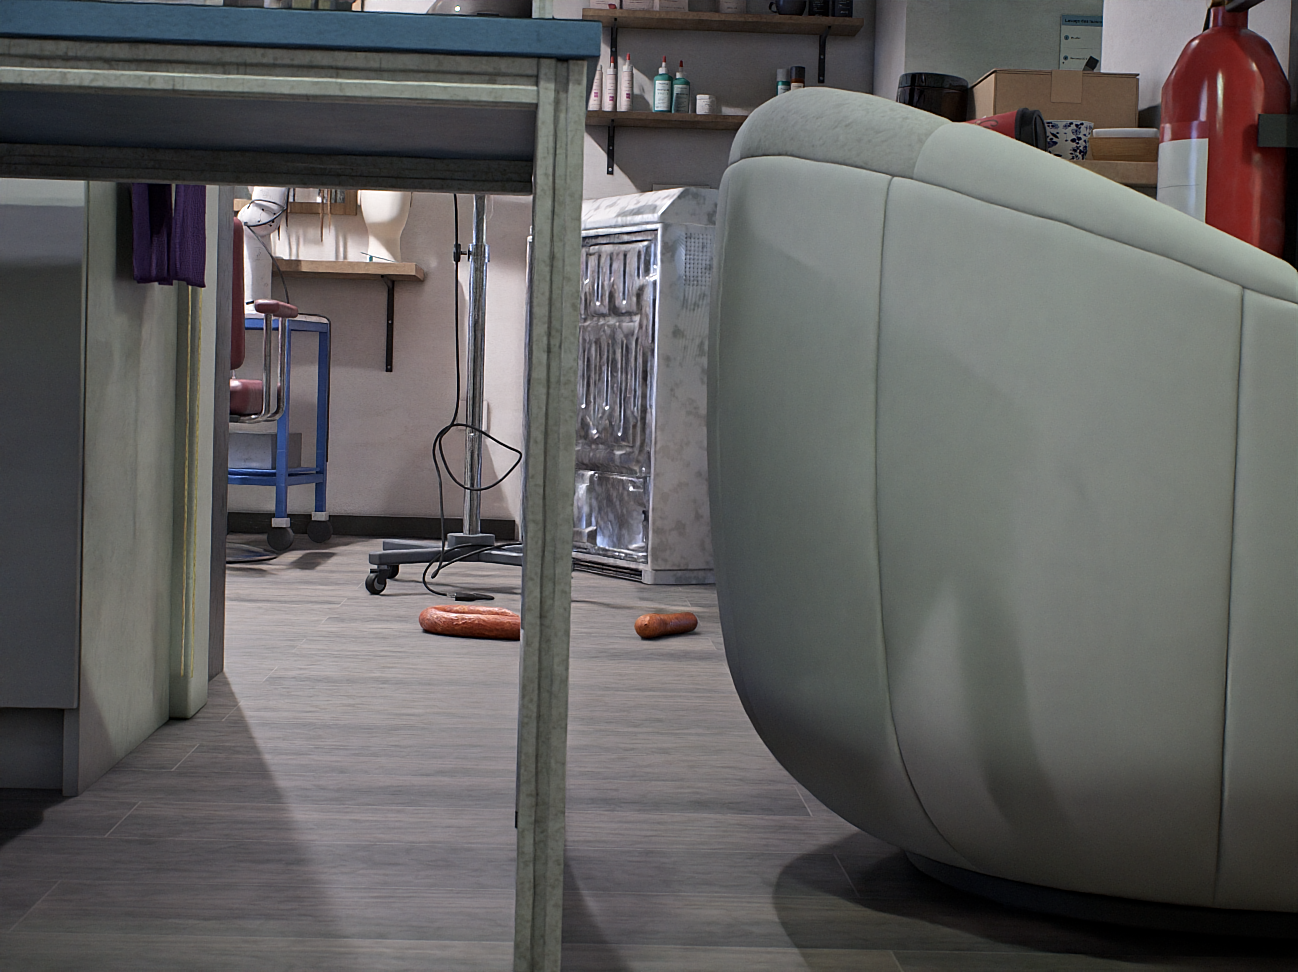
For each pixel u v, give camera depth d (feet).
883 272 6.234
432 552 16.686
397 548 17.537
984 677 6.080
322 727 10.061
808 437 6.469
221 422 11.582
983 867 6.574
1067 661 5.938
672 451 17.785
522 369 22.488
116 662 8.904
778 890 7.049
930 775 6.319
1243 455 5.733
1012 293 5.952
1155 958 6.330
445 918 6.549
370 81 5.279
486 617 13.747
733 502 6.939
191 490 10.118
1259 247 9.077
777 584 6.674
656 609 15.888
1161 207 5.894
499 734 10.013
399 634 13.838
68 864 7.114
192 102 6.387
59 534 8.150
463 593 16.050
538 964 5.413
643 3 21.974
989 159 6.070
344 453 22.458
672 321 17.726
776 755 7.274
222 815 7.981
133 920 6.412
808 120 6.600
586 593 16.953
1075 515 5.873
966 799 6.269
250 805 8.183
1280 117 9.004
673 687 11.765
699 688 11.757
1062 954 6.343
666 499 17.781
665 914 6.681
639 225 17.969
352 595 16.243
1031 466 5.924
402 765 9.131
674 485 17.810
